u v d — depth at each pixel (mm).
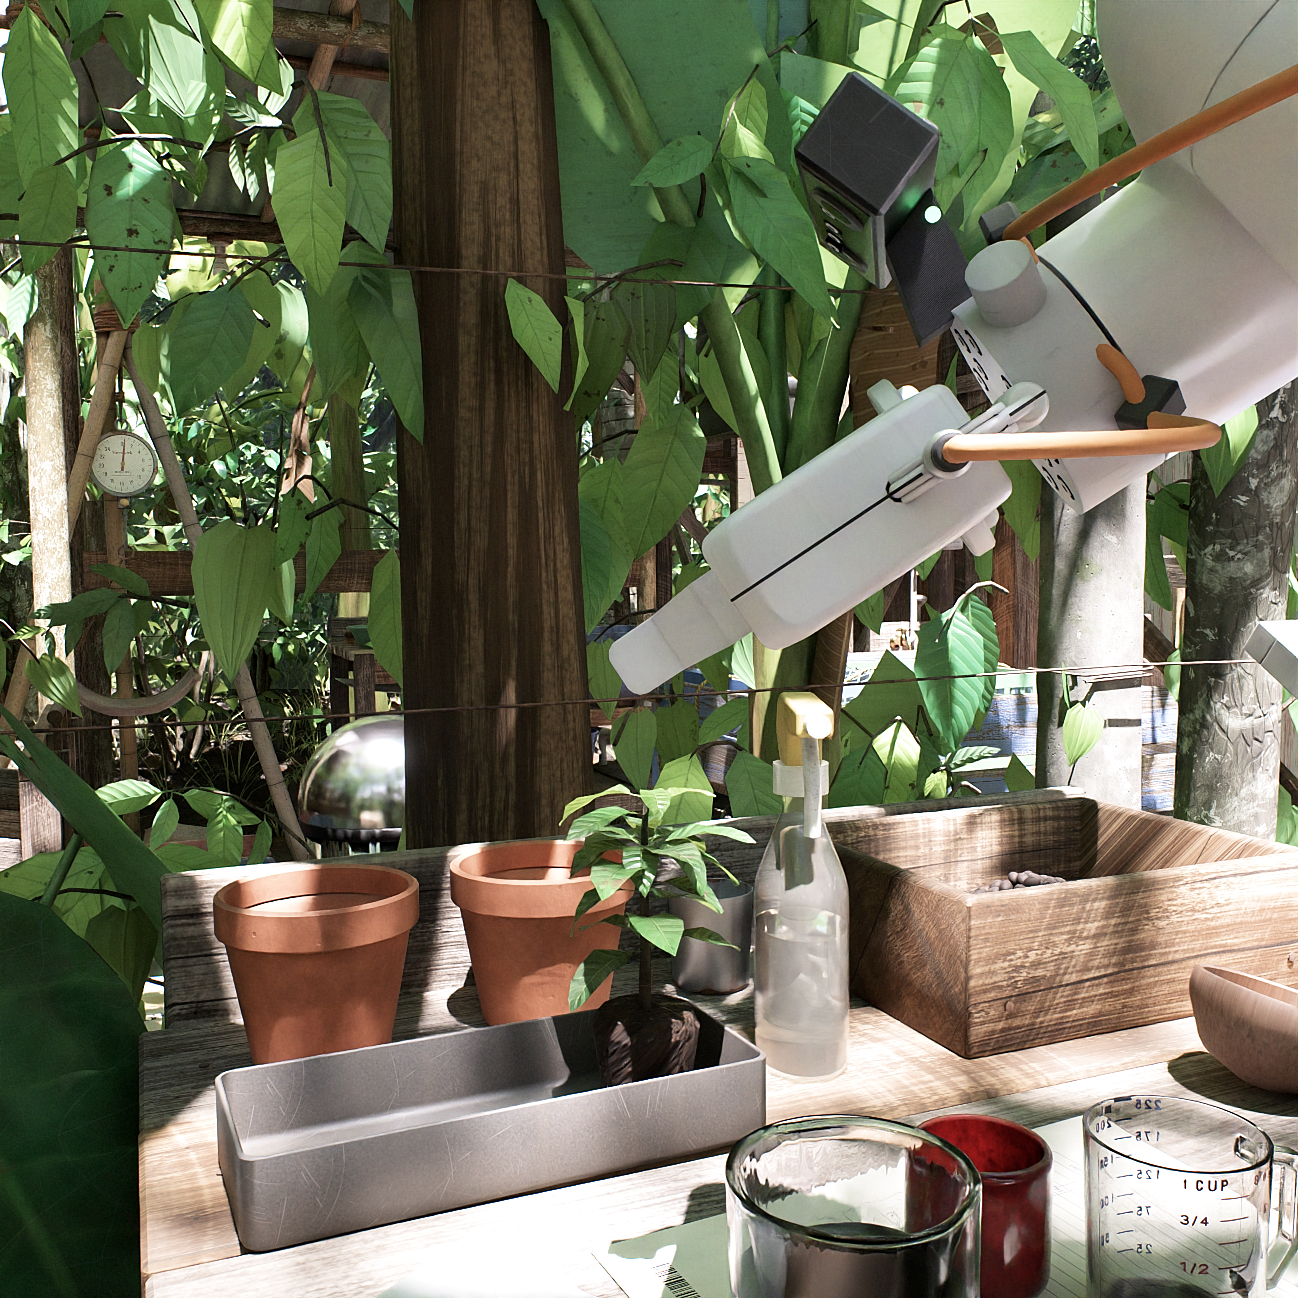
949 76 960
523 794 1155
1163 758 2289
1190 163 313
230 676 1231
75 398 4321
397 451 1175
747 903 902
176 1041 821
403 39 1124
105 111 3813
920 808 1069
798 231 1094
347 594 5796
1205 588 1576
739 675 1466
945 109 955
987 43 1171
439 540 1141
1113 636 1410
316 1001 744
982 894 780
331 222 997
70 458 4311
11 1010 791
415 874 905
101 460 3943
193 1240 578
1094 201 1382
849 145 332
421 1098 701
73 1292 727
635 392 5124
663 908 982
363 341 1131
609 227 1297
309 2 3264
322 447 6153
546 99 1160
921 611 5783
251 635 1249
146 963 1153
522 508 1141
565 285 1188
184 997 850
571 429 1195
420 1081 700
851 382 1325
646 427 1380
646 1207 603
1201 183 341
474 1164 603
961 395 5453
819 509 308
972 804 1089
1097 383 351
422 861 907
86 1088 804
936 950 800
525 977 813
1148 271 347
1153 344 348
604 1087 686
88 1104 800
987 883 1052
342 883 847
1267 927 865
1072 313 352
